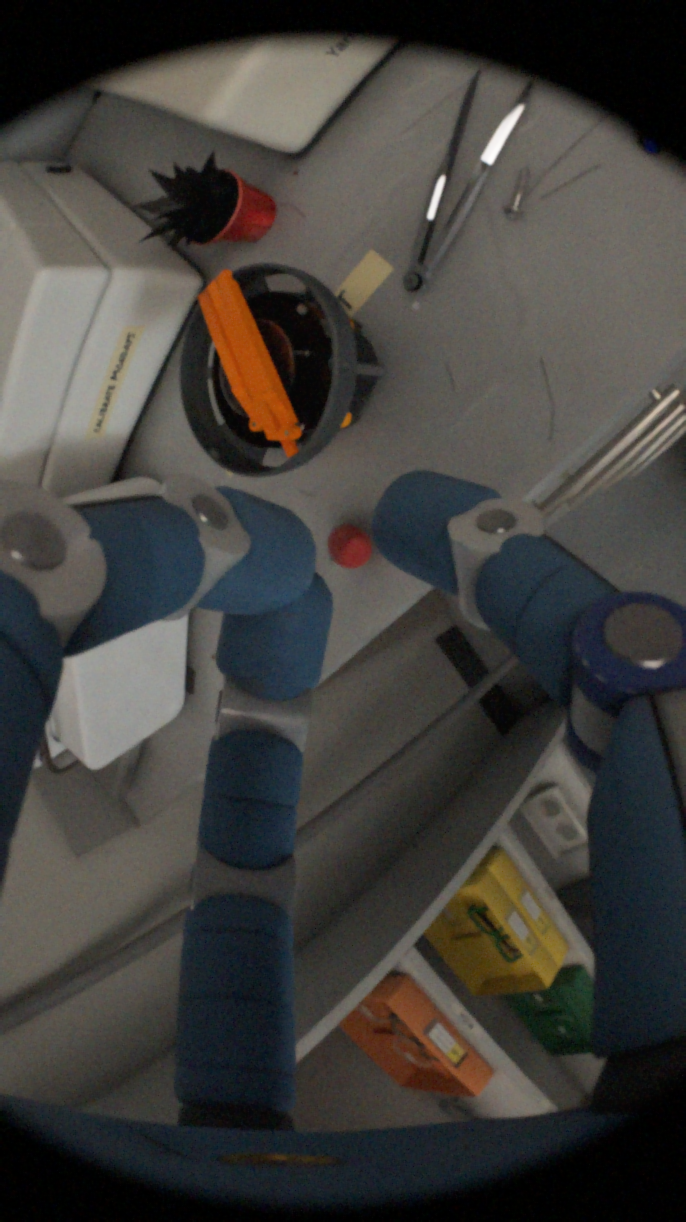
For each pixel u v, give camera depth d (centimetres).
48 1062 41.4
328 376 21.3
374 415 26.3
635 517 93.8
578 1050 65.5
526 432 21.5
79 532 5.2
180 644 41.5
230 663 9.7
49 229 23.2
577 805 88.8
